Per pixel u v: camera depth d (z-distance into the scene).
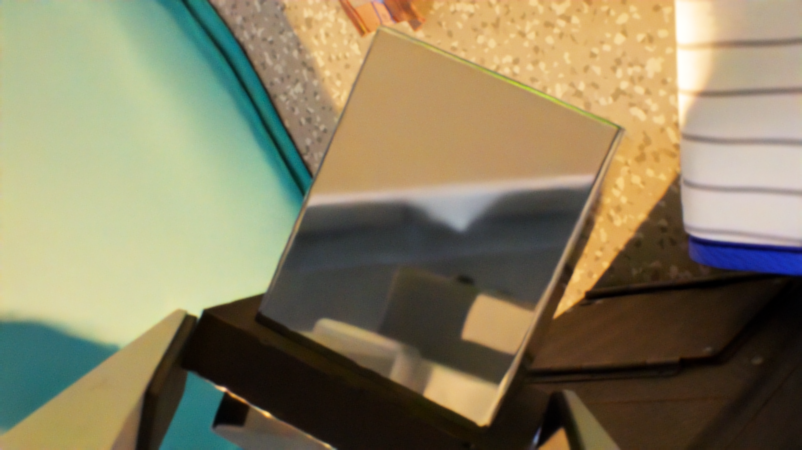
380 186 0.167
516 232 0.162
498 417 0.175
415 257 0.166
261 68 0.411
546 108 0.161
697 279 0.314
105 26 0.448
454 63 0.164
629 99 0.317
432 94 0.165
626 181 0.326
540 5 0.326
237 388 0.168
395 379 0.168
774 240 0.243
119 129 0.465
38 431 0.133
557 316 0.335
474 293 0.164
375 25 0.332
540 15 0.327
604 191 0.176
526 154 0.162
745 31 0.239
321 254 0.170
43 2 0.472
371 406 0.162
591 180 0.159
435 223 0.165
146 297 0.492
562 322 0.327
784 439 0.238
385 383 0.168
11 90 0.511
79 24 0.460
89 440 0.134
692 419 0.224
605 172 0.159
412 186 0.166
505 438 0.169
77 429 0.136
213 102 0.421
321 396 0.164
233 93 0.414
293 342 0.171
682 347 0.263
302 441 0.172
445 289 0.165
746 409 0.227
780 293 0.280
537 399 0.202
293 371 0.165
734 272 0.307
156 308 0.489
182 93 0.430
